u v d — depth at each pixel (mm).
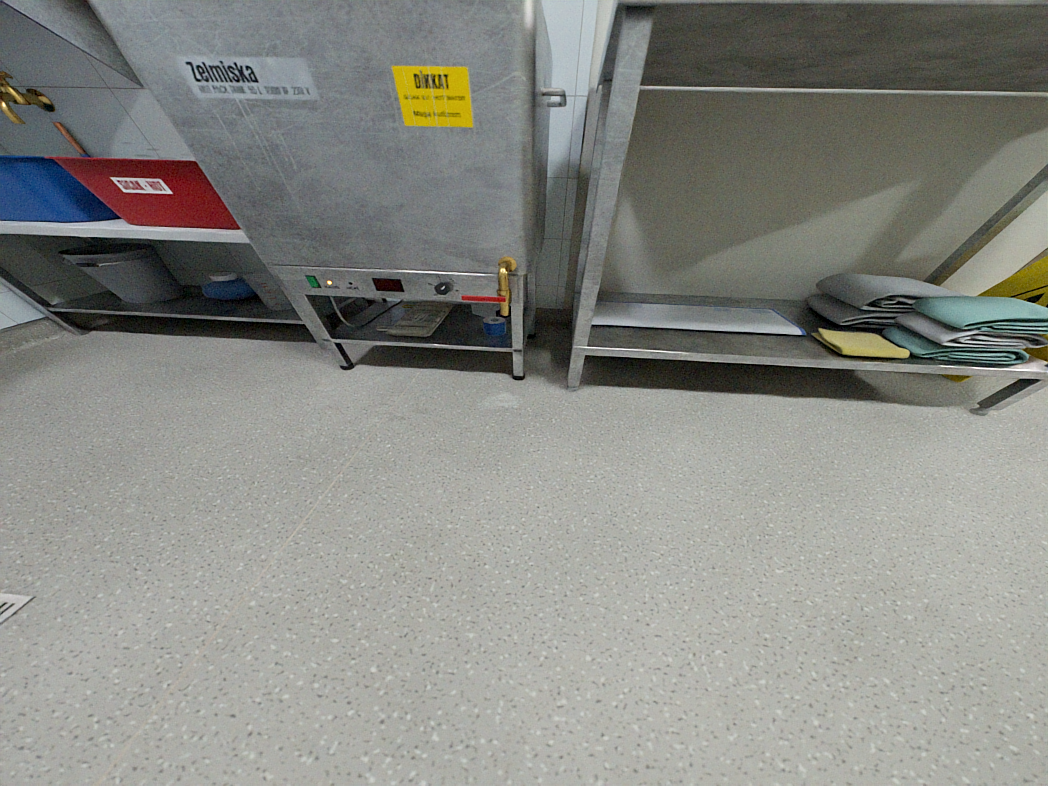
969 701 405
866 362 780
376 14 426
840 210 968
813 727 382
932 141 832
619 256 1129
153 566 516
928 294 858
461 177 566
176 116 529
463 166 553
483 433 793
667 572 527
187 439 753
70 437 749
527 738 370
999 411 919
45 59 834
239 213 645
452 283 732
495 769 350
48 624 449
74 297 1190
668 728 379
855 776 352
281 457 713
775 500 649
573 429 813
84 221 886
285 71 476
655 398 933
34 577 499
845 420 868
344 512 604
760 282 1164
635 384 992
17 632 441
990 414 906
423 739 367
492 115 498
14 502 606
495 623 462
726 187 945
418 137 526
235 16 437
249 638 441
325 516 596
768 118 821
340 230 657
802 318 1009
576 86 798
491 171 556
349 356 1095
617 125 472
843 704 400
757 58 574
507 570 524
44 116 930
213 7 432
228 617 461
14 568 509
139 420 803
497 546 557
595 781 345
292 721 377
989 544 581
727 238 1055
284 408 856
